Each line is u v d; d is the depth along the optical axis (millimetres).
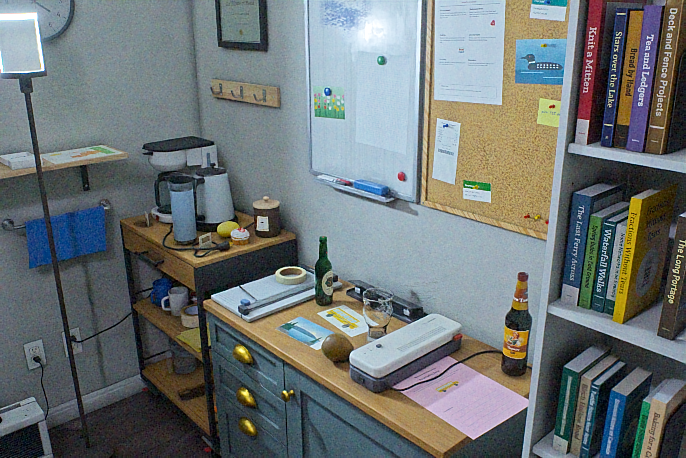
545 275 1203
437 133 1714
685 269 1031
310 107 2099
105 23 2332
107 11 2326
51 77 2250
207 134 2681
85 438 2376
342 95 1967
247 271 2219
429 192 1787
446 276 1826
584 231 1160
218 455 2367
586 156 1177
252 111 2385
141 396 2782
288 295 2019
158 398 2768
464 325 1816
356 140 1966
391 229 1957
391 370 1528
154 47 2485
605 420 1289
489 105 1568
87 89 2348
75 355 2573
